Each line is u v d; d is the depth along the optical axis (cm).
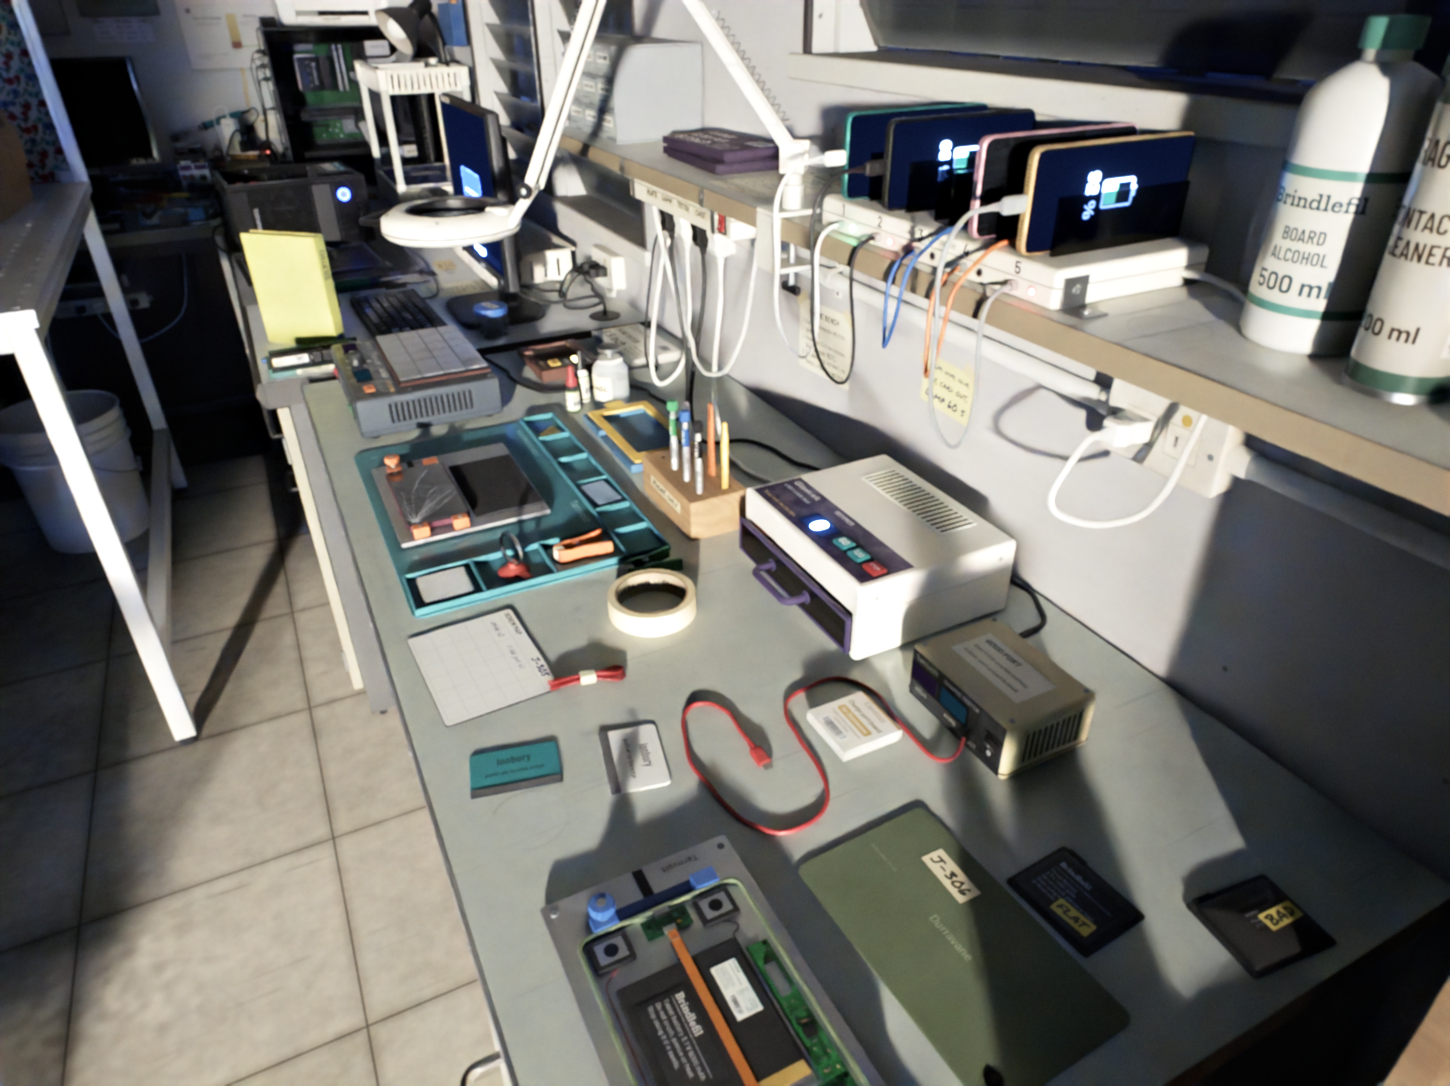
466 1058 134.8
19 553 257.3
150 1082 132.3
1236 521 77.8
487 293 197.3
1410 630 67.2
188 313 325.6
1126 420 79.4
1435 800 68.5
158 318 322.2
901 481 104.9
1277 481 71.3
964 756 80.1
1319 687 74.7
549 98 213.6
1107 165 67.0
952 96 93.7
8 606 235.2
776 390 145.4
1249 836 72.4
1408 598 66.8
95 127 289.4
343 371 143.7
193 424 331.3
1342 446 48.5
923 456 115.0
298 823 173.1
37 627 227.3
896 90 101.1
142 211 273.8
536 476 126.0
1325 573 71.9
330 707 200.9
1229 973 62.4
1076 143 65.0
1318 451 49.7
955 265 74.2
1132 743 81.3
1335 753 74.8
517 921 66.5
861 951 63.9
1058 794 76.3
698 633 95.7
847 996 61.3
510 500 117.8
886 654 92.4
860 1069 55.3
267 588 241.0
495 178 161.6
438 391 137.7
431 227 101.1
